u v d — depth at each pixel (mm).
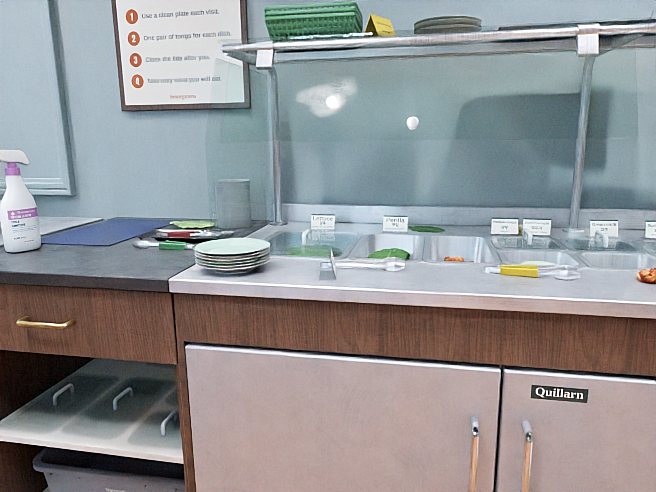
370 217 1693
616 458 964
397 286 997
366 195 1703
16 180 1312
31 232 1344
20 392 1461
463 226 1622
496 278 1043
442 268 1125
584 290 957
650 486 962
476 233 1508
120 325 1134
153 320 1114
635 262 1214
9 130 1924
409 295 970
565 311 918
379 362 1021
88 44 1788
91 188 1906
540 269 1071
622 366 933
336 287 998
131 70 1761
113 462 1683
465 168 1620
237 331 1078
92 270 1145
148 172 1845
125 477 1386
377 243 1498
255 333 1070
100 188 1898
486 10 1514
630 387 931
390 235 1486
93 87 1819
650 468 955
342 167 1699
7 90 1891
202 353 1099
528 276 1048
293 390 1073
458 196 1643
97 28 1769
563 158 1556
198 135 1777
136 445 1275
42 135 1901
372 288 986
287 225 1679
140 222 1757
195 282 1057
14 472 1449
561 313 922
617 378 937
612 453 963
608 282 1006
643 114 1488
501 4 1502
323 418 1072
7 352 1412
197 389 1121
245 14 1644
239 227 1633
